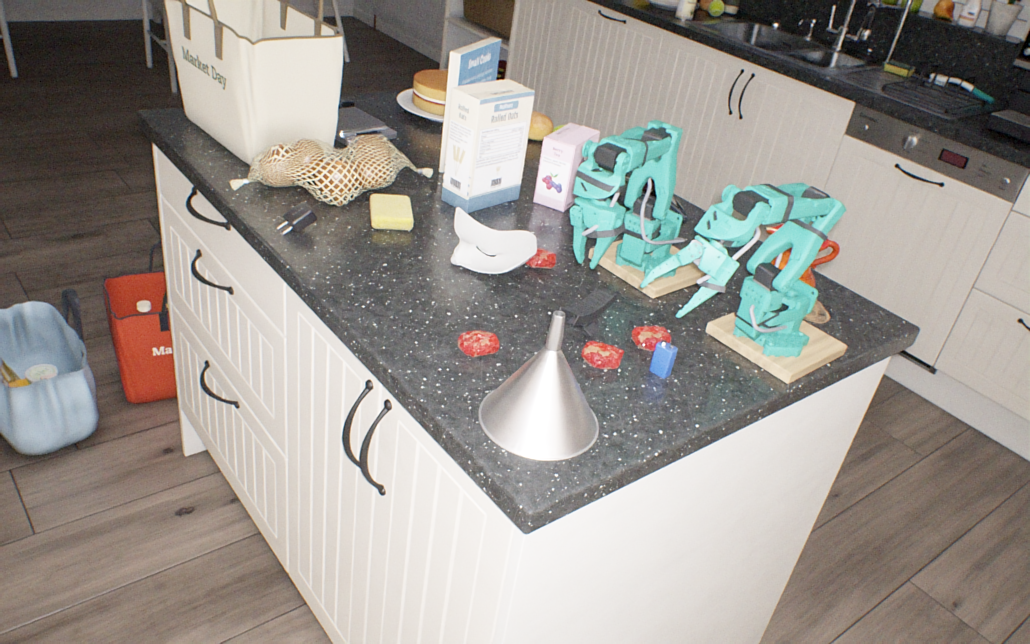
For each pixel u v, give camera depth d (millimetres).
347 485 1326
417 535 1166
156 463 2119
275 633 1756
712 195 3354
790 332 1229
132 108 4124
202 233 1600
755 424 1199
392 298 1216
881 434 2698
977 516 2419
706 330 1262
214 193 1431
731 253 1522
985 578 2207
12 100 3986
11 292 2655
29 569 1800
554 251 1423
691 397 1114
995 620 2086
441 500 1083
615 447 1001
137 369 2227
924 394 2923
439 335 1151
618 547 1118
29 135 3678
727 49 3110
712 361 1198
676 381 1141
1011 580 2215
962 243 2627
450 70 1538
